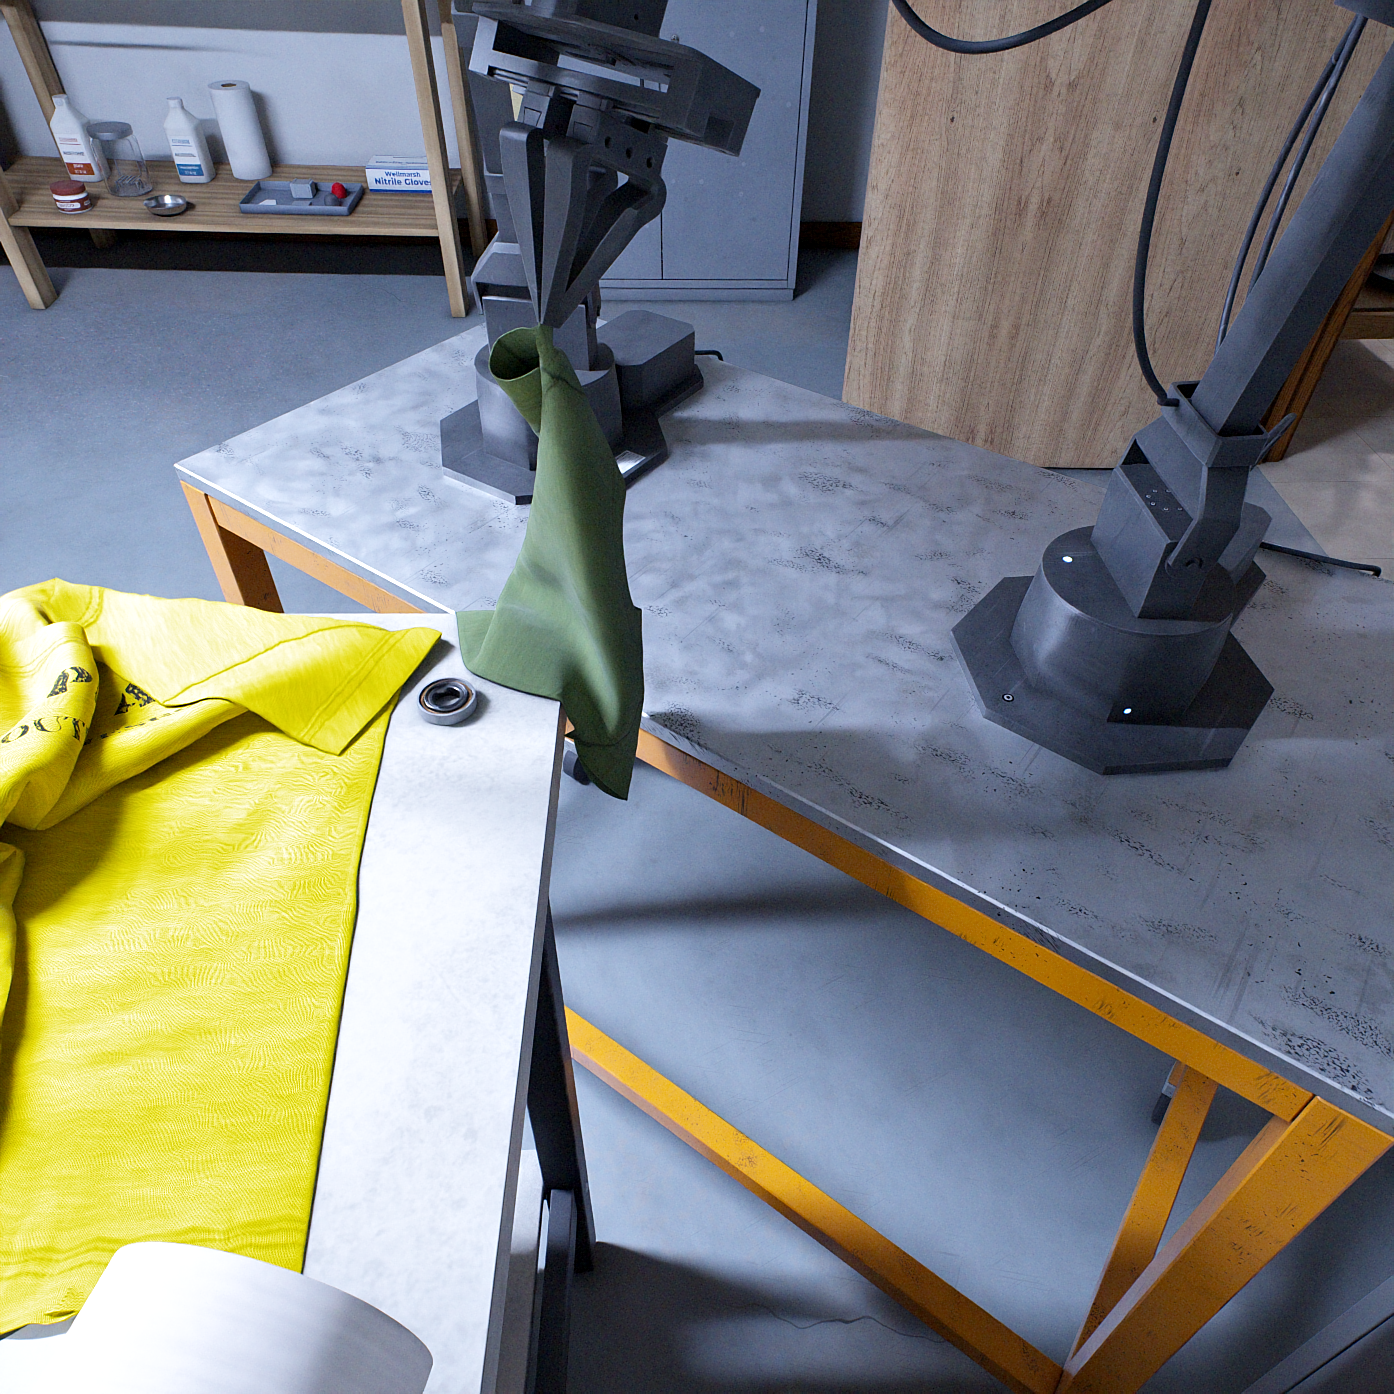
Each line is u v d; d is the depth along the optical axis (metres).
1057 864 0.624
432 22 3.054
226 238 3.439
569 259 0.460
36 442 2.496
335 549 0.849
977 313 2.222
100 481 2.379
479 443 0.958
